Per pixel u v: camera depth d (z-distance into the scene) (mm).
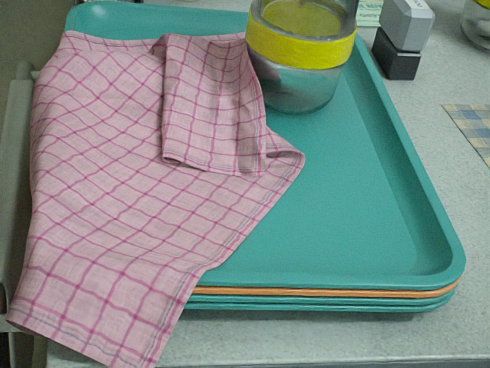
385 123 618
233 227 504
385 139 607
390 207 547
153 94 605
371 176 574
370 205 545
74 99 574
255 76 598
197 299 450
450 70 783
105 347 426
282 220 518
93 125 563
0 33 941
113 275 432
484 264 548
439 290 471
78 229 464
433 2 919
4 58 963
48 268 431
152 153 556
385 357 467
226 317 474
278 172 559
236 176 548
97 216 484
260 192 537
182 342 454
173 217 503
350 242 510
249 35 597
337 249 503
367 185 564
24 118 763
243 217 513
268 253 490
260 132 575
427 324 493
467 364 479
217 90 620
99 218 483
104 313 426
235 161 559
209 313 475
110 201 502
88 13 696
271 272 454
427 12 708
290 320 480
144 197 515
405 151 580
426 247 512
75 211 478
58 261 434
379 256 503
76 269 431
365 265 494
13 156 715
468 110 720
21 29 942
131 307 428
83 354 437
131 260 445
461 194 613
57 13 936
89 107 577
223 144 573
